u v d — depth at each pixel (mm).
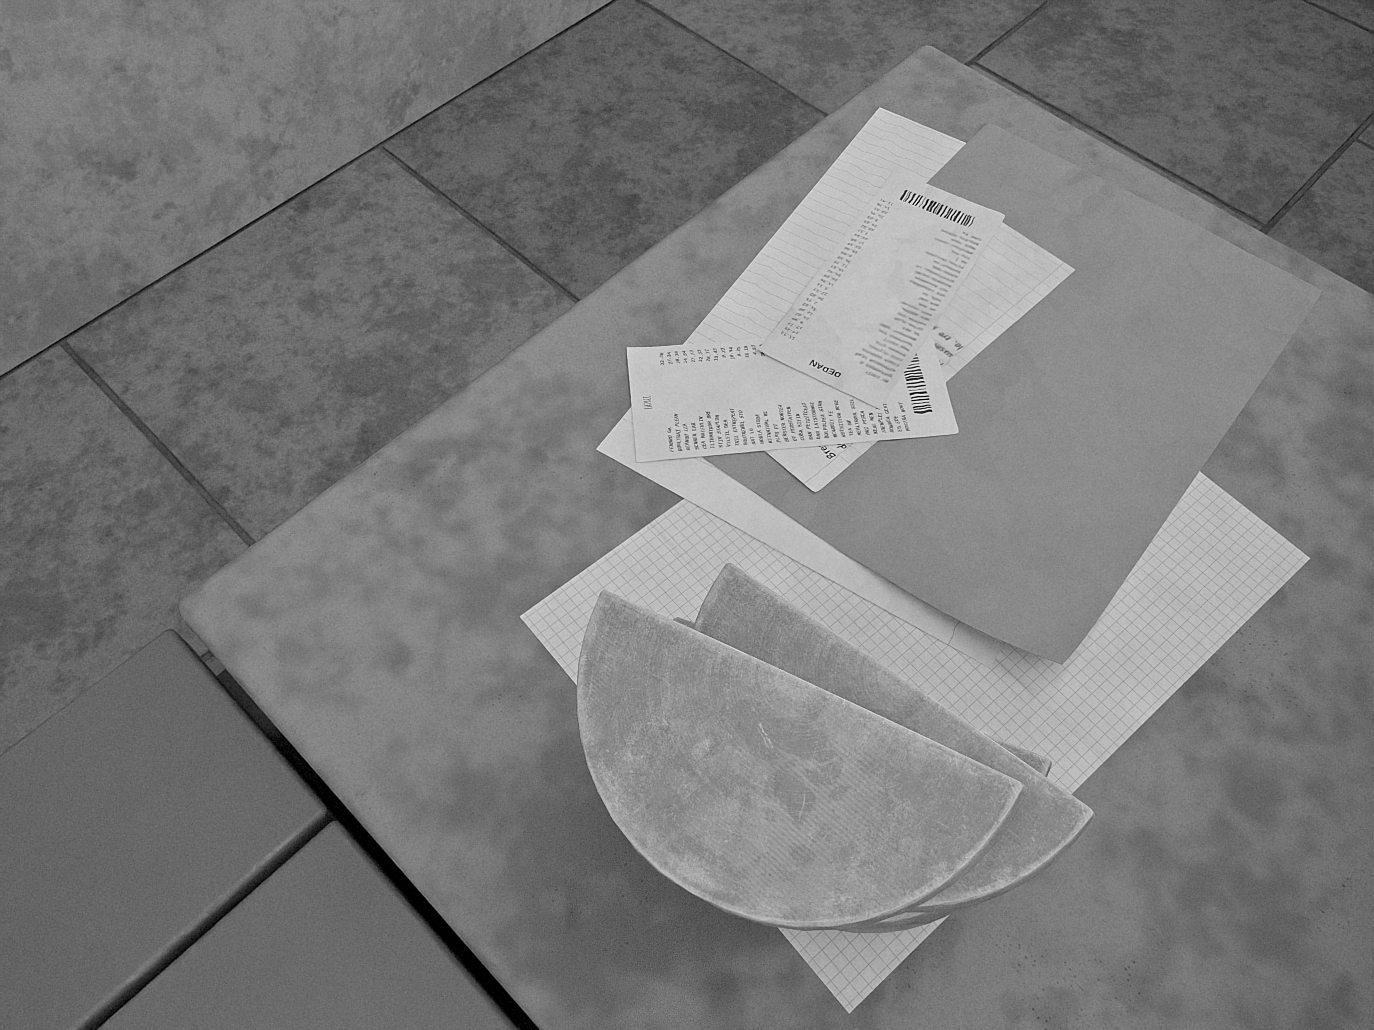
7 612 1364
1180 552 485
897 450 511
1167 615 469
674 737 308
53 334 1575
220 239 1689
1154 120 1849
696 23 1976
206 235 1666
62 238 1493
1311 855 418
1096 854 417
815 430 515
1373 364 541
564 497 498
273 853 432
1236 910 407
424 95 1815
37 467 1475
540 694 449
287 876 427
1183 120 1850
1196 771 434
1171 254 576
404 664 456
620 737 313
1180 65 1924
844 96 1876
